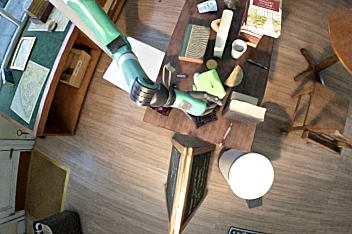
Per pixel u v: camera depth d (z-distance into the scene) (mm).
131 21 1944
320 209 1504
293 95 1651
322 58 1715
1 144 1342
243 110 723
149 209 1655
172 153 1432
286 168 1605
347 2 1785
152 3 1957
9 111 1257
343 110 1191
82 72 1755
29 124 1216
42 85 1249
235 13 1045
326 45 1731
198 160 1071
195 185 1083
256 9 817
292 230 1504
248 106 724
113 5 1800
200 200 1342
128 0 1995
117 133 1780
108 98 1837
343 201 1483
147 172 1706
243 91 977
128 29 1931
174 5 1929
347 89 1644
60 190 1743
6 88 1296
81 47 1856
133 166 1724
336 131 843
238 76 961
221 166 1475
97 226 1664
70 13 744
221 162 1511
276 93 1710
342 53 976
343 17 1010
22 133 1523
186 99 579
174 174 1093
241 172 1070
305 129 1205
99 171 1743
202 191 1371
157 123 991
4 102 1278
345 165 1539
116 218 1664
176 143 1207
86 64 1775
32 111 1228
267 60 990
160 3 1948
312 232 1474
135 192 1688
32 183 1782
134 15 1953
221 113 971
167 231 1611
